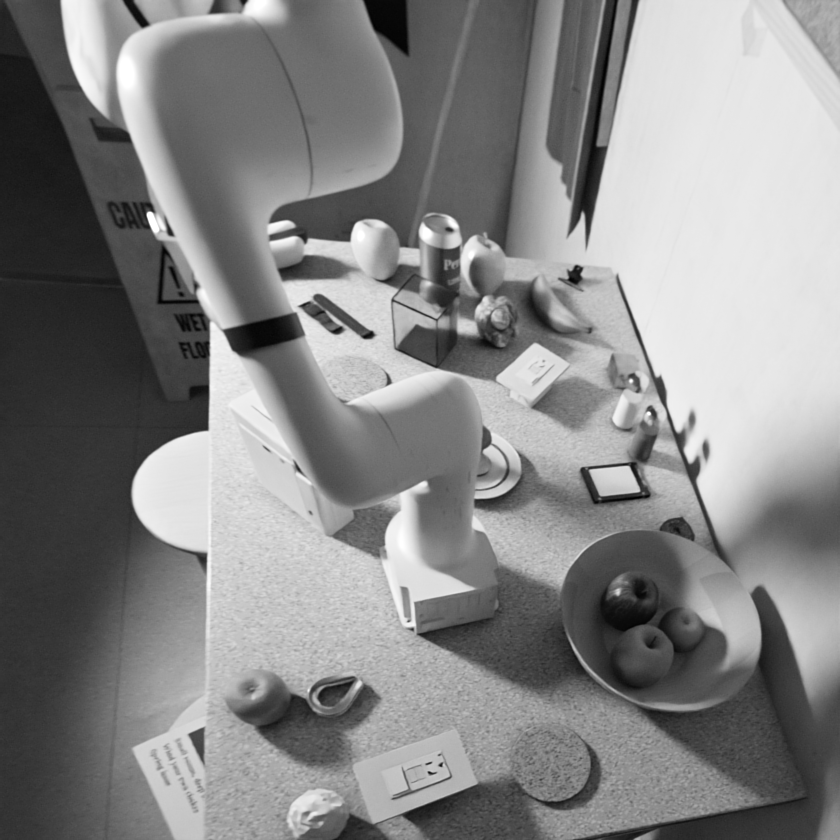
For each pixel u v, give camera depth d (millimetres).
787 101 618
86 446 1523
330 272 903
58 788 1191
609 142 1041
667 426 920
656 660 643
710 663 725
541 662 701
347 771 601
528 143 1494
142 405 1611
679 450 932
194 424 1621
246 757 586
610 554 726
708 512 871
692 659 734
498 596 726
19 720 1227
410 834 589
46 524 1414
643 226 957
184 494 1009
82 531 1426
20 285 1693
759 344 710
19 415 1520
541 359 863
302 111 323
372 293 903
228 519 691
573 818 631
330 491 443
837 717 658
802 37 567
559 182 1311
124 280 1396
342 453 417
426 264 850
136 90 291
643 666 646
